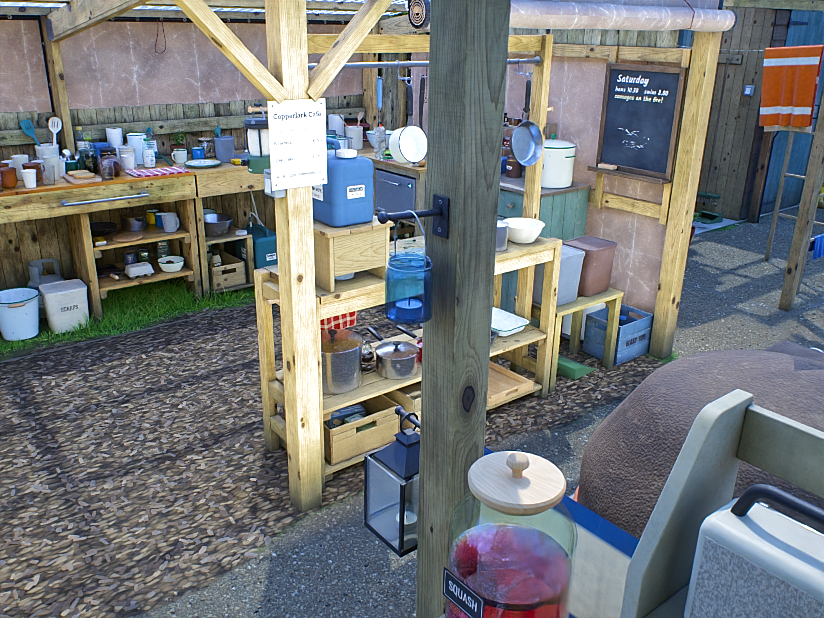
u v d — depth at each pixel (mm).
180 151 4917
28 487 3033
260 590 2505
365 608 2436
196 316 4805
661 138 4014
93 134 4805
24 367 4070
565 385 3968
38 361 4143
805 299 5291
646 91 4024
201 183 4706
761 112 4909
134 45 4873
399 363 3166
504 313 3842
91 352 4259
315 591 2505
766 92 4853
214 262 5207
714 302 5201
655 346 4315
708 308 5091
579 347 4439
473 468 938
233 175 4826
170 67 5058
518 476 916
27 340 4351
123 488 3033
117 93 4894
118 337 4472
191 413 3623
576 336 4304
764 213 7643
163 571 2584
